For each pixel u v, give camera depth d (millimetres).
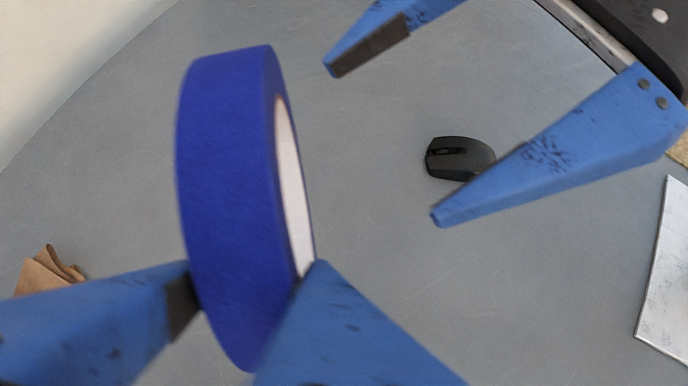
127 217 565
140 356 81
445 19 778
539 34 772
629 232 565
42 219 558
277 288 104
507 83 700
